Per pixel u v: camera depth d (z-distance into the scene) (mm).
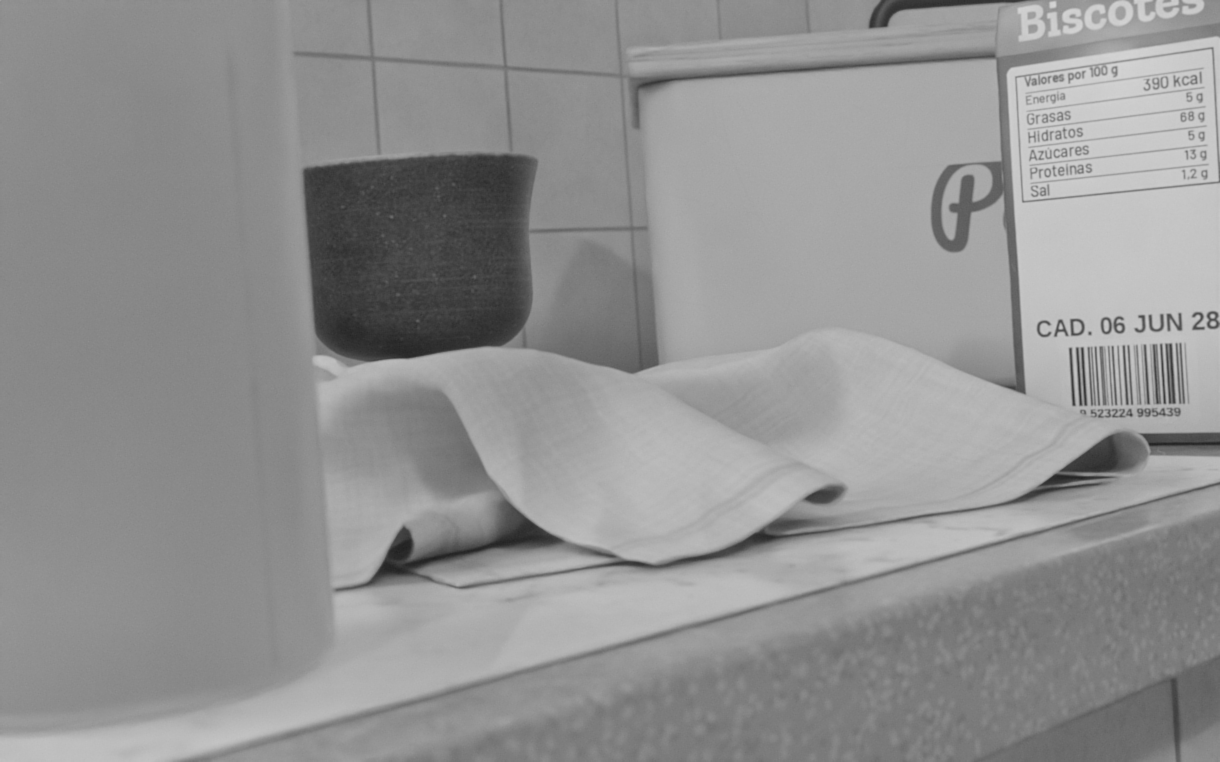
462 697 212
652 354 1087
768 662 231
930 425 400
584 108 1049
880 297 738
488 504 326
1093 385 467
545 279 1022
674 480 328
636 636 240
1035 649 280
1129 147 457
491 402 328
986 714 269
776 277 738
